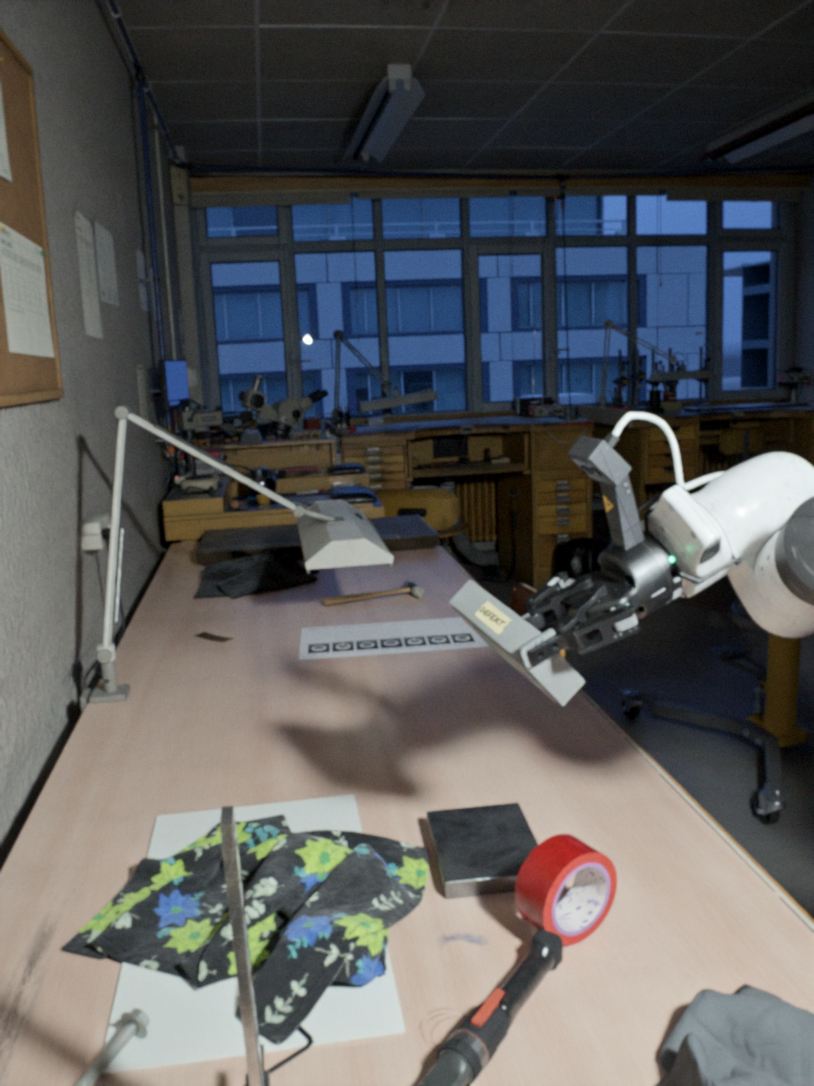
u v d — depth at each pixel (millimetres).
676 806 1106
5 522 1349
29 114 1594
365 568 2497
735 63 3488
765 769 2760
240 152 4668
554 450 4761
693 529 769
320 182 5055
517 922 892
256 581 2325
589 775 1203
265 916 858
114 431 2373
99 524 1869
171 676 1675
